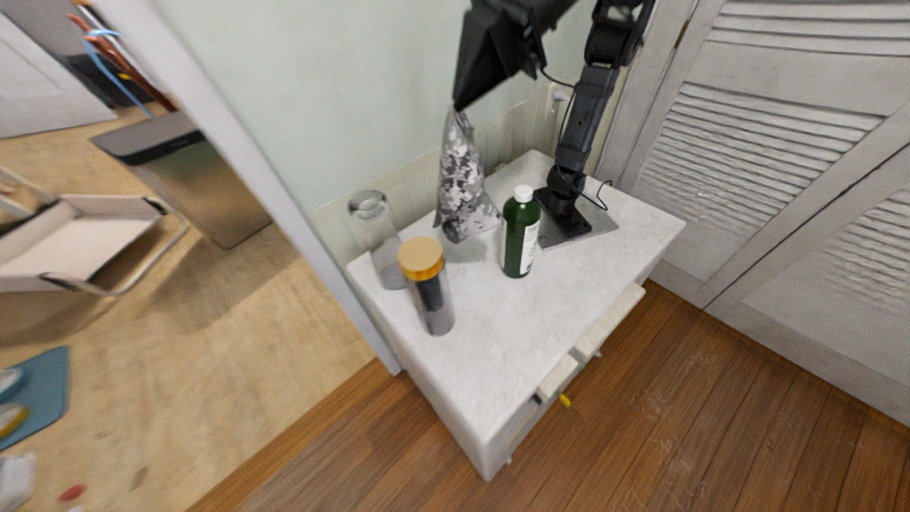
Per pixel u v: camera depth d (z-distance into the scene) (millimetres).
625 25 529
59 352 1603
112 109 3206
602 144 1435
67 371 1536
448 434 1253
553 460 1185
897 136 878
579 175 722
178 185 1653
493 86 382
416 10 626
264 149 578
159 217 2015
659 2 1029
